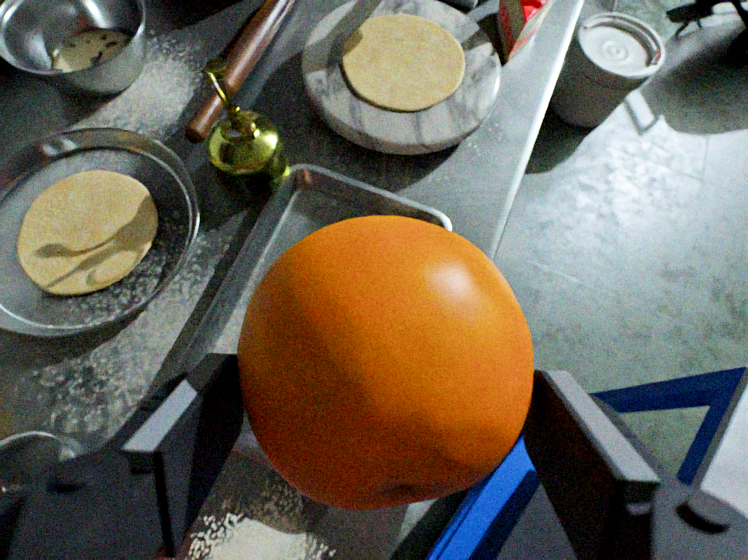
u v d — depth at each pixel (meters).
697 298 1.400
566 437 0.081
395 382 0.071
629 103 1.693
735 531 0.054
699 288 1.413
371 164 0.501
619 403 0.722
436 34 0.523
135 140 0.481
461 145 0.518
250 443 0.371
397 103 0.481
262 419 0.081
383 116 0.477
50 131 0.497
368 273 0.077
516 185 0.500
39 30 0.511
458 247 0.088
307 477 0.079
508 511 0.985
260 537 0.358
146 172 0.481
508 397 0.078
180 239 0.454
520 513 0.928
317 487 0.080
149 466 0.067
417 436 0.071
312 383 0.073
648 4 1.912
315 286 0.078
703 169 1.592
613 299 1.384
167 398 0.080
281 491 0.373
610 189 1.539
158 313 0.425
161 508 0.069
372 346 0.071
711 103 1.714
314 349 0.073
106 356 0.407
